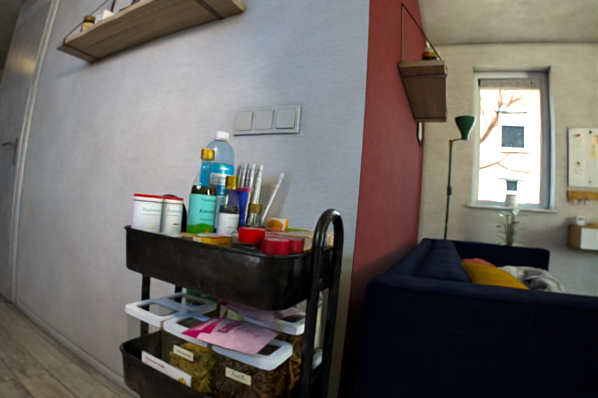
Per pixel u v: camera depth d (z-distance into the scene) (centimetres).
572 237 204.6
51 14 178.3
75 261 133.5
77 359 125.9
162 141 111.2
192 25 108.9
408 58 157.6
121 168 121.2
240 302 47.3
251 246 70.6
